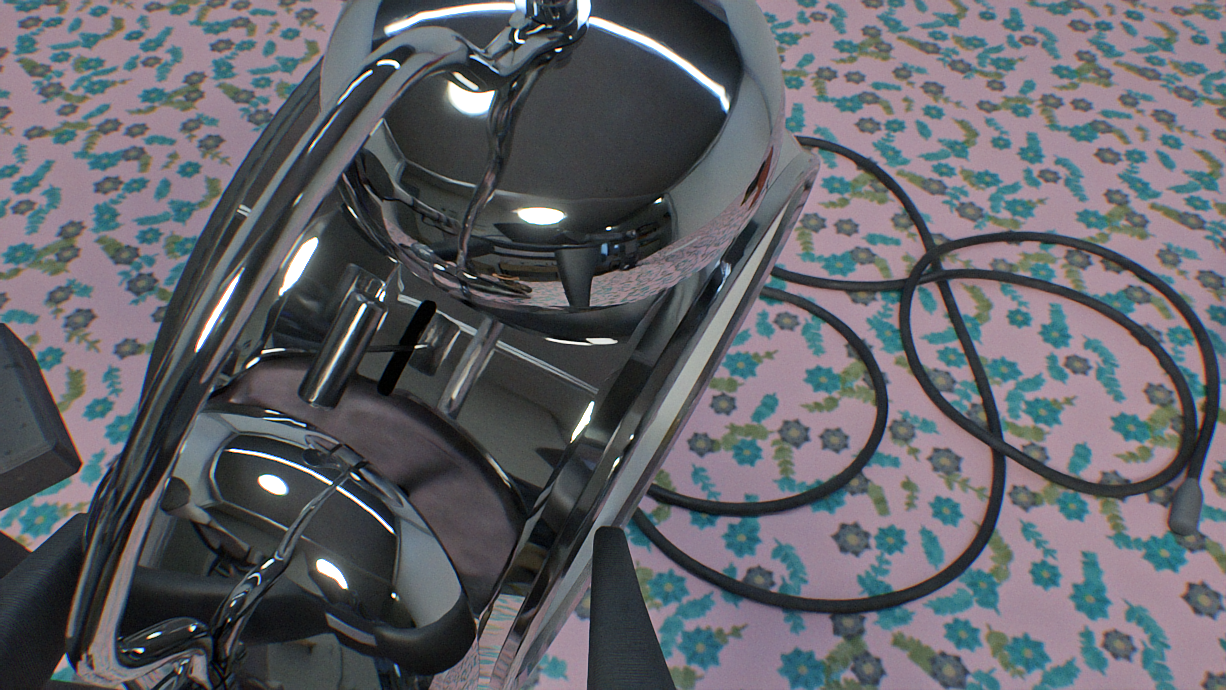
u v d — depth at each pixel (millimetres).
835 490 427
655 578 402
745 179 93
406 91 68
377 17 92
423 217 88
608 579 106
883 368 476
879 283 506
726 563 407
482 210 87
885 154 584
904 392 467
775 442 447
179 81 627
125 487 64
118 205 549
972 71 642
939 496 429
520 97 87
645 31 90
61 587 105
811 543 414
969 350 477
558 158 86
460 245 88
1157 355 479
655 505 425
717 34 93
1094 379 473
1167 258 528
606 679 92
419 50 68
